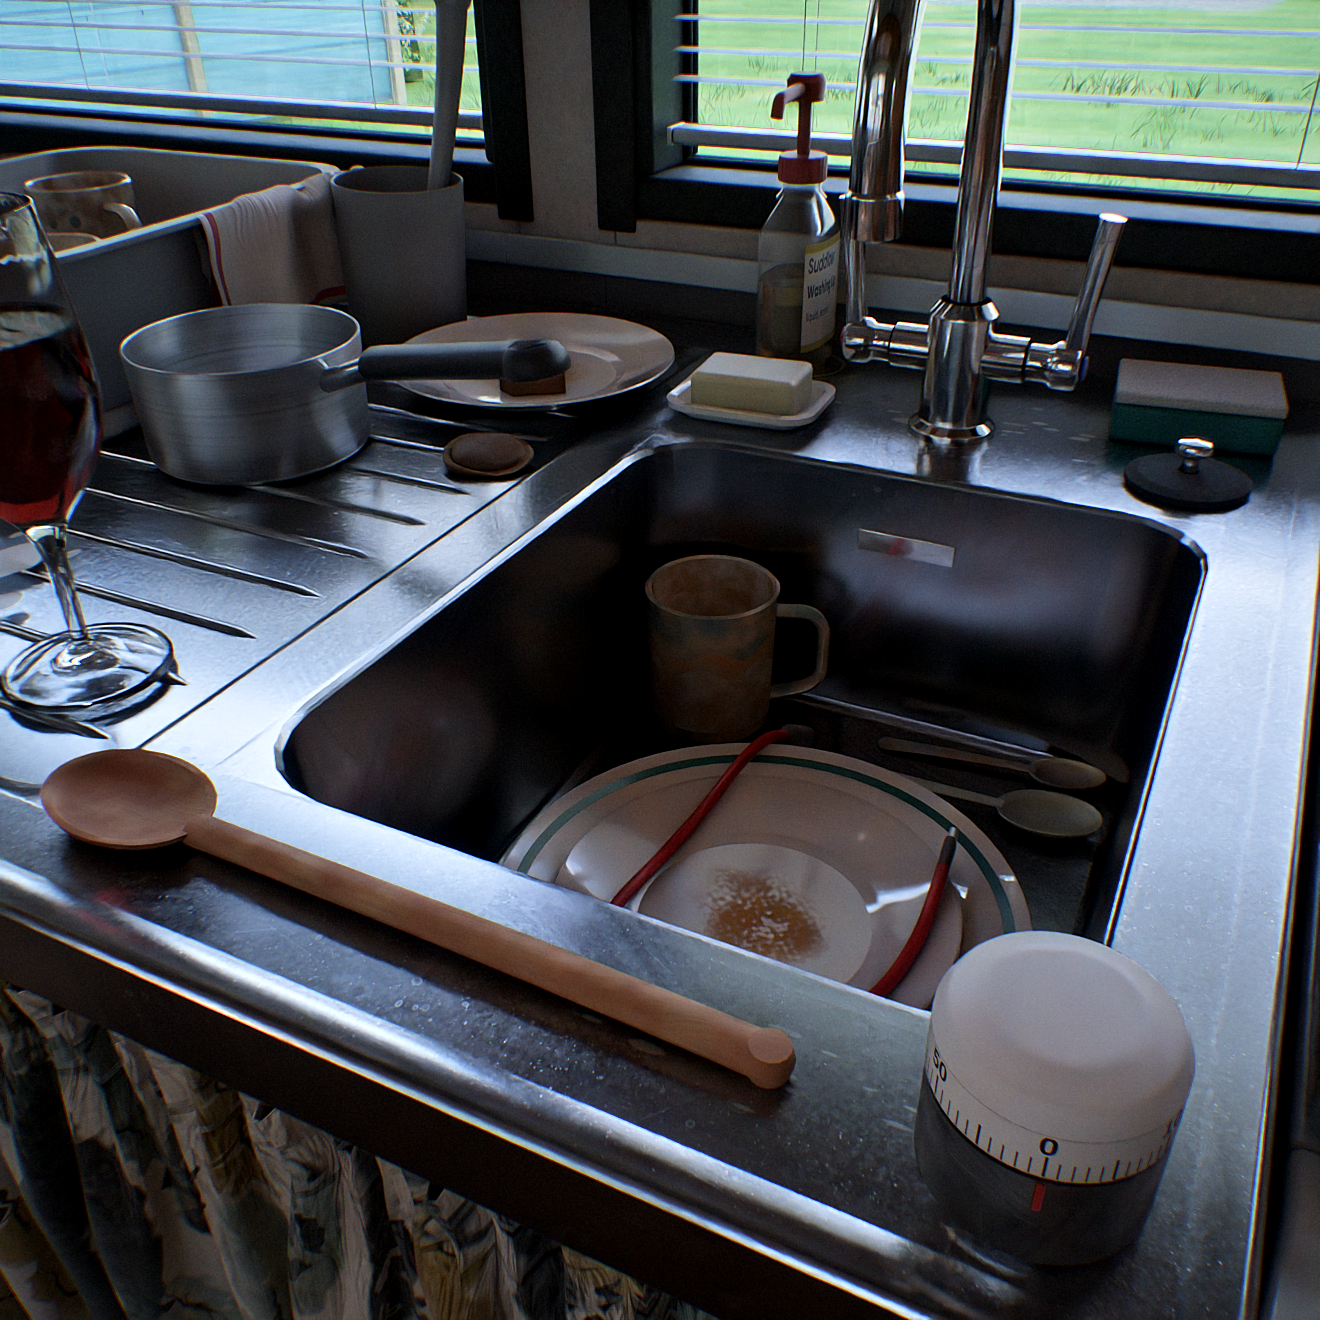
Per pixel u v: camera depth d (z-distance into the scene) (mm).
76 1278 577
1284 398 725
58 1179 543
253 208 861
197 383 689
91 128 1190
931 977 563
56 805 452
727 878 639
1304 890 497
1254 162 787
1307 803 564
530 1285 408
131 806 460
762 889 631
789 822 667
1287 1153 391
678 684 747
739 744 717
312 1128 420
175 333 784
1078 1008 296
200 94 1133
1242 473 699
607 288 1006
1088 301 695
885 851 641
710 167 977
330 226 917
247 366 820
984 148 677
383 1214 448
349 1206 442
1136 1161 285
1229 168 783
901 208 529
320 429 730
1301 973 451
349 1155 417
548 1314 425
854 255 743
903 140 515
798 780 684
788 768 705
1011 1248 304
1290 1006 462
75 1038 455
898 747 758
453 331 920
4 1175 592
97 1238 518
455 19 872
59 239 843
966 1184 303
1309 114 750
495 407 817
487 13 935
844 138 884
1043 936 319
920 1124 322
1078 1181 285
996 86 660
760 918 614
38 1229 621
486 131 990
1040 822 698
